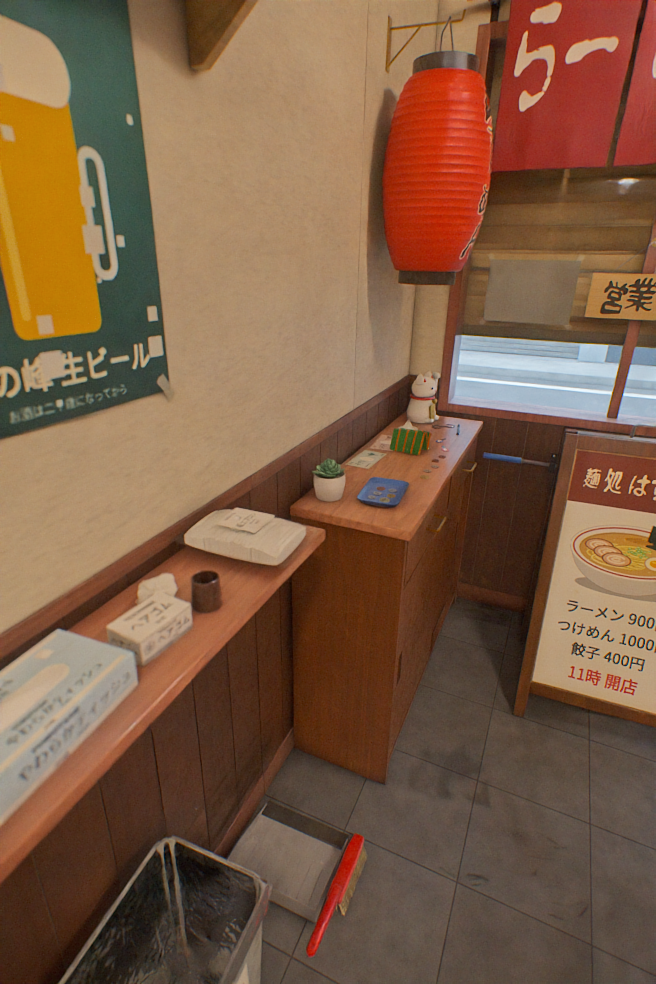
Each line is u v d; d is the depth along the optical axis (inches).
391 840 55.70
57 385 25.97
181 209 31.84
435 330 80.06
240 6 28.31
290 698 62.41
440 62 50.72
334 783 61.42
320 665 58.57
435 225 54.32
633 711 65.59
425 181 52.57
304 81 41.64
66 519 28.15
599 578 64.13
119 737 22.82
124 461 31.19
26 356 24.24
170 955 42.40
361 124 52.24
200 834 48.18
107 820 35.89
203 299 35.10
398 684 58.67
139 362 30.63
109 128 26.18
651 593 62.50
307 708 61.97
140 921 37.93
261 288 41.18
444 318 78.92
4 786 19.20
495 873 53.07
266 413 45.29
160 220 30.47
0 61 21.25
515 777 62.68
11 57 21.59
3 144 21.79
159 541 35.03
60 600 28.48
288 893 49.31
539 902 50.89
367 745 60.14
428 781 61.91
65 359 26.12
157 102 28.86
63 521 28.00
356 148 52.16
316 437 55.17
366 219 57.53
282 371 46.54
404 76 60.13
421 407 77.66
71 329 26.14
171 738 41.03
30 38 22.16
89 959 33.44
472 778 62.41
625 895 51.70
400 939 47.91
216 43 29.44
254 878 36.82
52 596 28.24
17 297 23.35
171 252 31.69
